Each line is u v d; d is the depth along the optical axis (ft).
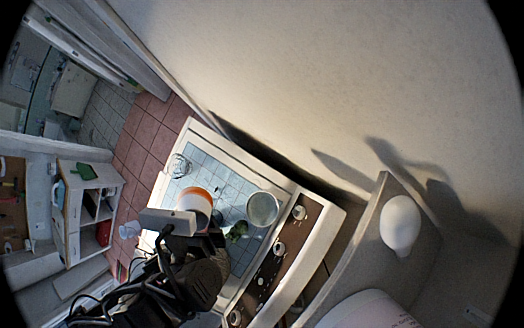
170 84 1.605
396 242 0.384
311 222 1.567
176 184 2.012
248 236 1.987
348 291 0.519
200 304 0.503
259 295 1.625
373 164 0.731
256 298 1.635
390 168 0.628
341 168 1.145
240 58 0.613
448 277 0.339
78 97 4.228
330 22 0.259
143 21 0.547
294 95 0.667
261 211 1.963
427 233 0.524
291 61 0.473
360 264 0.523
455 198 0.316
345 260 0.545
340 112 0.564
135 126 5.081
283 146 1.672
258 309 1.511
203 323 1.966
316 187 3.054
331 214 1.473
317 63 0.413
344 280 0.521
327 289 0.539
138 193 5.004
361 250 0.525
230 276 1.981
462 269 0.251
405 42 0.168
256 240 1.987
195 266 0.622
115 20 0.499
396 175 0.633
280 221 2.007
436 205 0.490
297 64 0.471
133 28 0.651
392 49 0.207
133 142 5.063
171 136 5.065
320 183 2.353
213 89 1.208
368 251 0.524
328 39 0.309
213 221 1.062
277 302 1.444
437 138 0.265
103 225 4.171
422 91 0.218
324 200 1.558
